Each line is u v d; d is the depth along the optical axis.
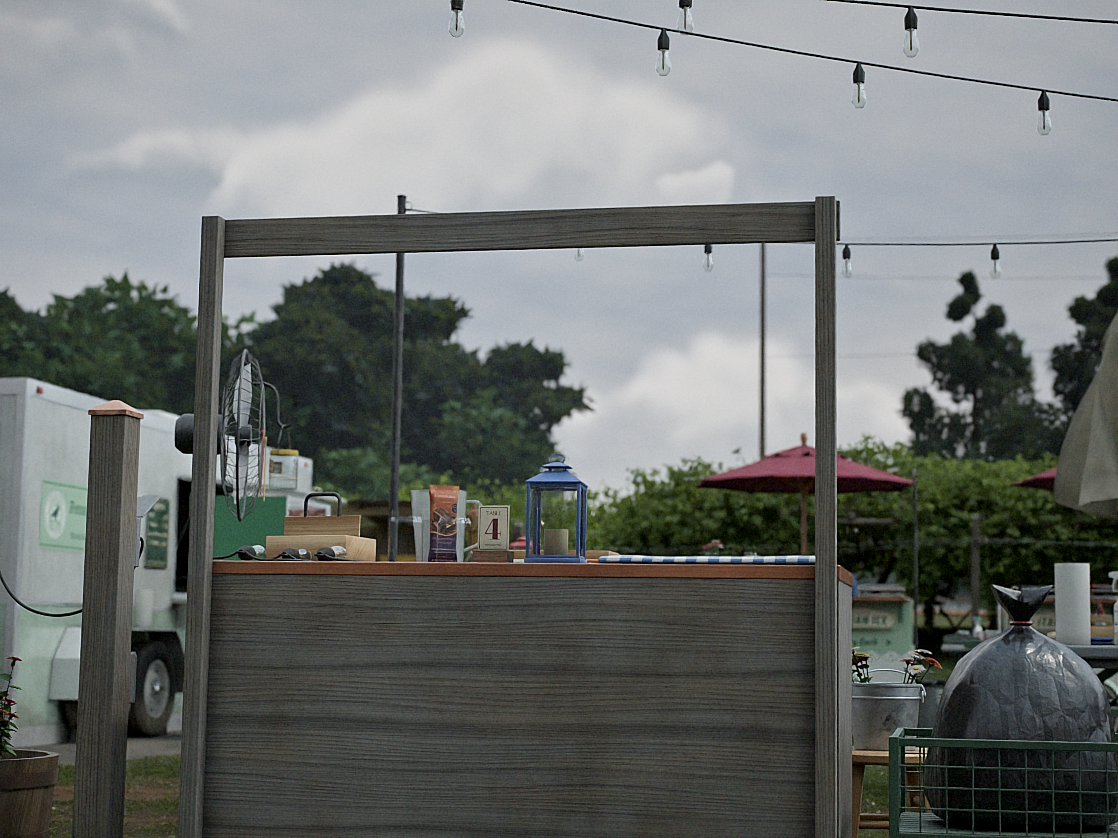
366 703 4.285
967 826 4.153
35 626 12.178
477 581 4.267
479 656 4.245
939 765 4.209
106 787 4.433
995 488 20.571
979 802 4.104
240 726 4.339
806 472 14.913
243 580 4.380
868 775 10.347
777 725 4.093
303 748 4.303
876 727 4.837
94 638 4.484
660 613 4.174
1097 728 4.134
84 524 12.862
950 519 20.155
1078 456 9.486
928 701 16.411
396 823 4.238
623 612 4.191
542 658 4.215
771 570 4.133
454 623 4.266
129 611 4.549
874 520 20.805
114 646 4.471
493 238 4.352
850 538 21.954
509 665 4.229
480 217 4.365
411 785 4.242
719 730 4.117
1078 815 4.087
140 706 13.185
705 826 4.099
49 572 12.372
